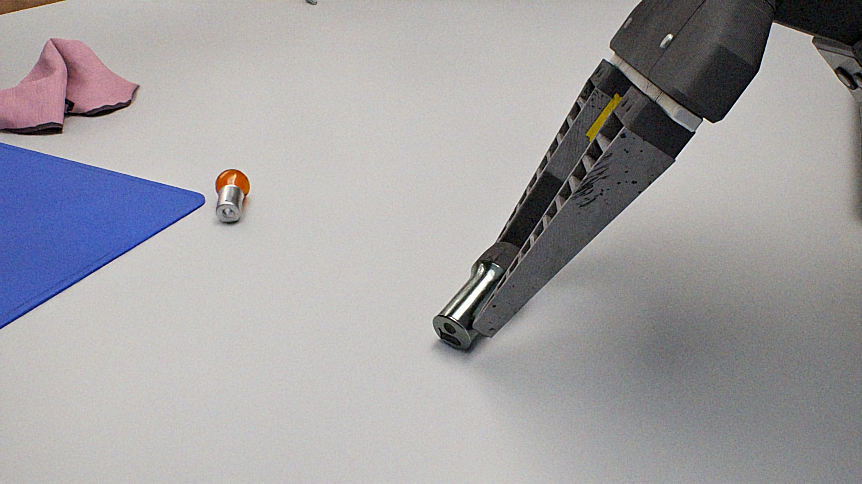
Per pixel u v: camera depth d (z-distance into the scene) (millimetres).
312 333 355
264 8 975
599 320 363
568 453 287
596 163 267
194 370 331
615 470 279
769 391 318
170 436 295
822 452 287
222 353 341
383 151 551
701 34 234
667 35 260
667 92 239
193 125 599
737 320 363
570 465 281
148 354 341
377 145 561
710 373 328
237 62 756
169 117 615
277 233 441
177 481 275
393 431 297
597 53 782
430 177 510
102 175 510
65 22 906
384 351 342
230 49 799
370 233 441
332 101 650
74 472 279
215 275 400
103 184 497
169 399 314
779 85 685
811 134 578
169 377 327
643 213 462
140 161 535
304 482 275
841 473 278
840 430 298
